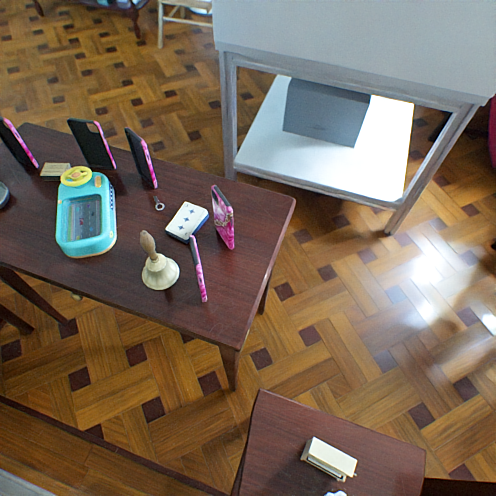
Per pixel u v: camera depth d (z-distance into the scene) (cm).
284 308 154.6
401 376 140.3
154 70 247.1
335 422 89.8
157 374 138.3
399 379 139.6
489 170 203.4
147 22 282.0
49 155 97.5
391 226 170.2
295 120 172.8
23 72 241.9
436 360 144.0
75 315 150.2
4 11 285.3
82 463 121.6
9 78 237.8
